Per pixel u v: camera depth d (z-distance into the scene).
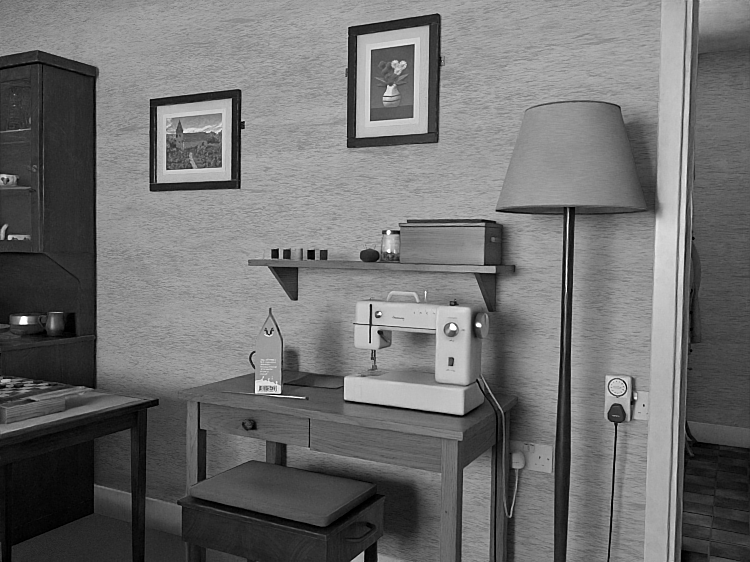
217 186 2.722
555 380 2.159
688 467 3.893
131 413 2.211
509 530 2.241
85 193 3.006
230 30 2.700
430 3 2.313
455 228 2.100
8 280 3.314
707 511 3.235
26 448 1.885
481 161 2.248
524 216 2.188
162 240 2.896
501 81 2.210
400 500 2.420
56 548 2.739
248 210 2.686
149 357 2.949
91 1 3.046
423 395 1.952
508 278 2.218
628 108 2.037
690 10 1.953
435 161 2.322
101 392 2.344
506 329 2.226
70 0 3.107
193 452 2.193
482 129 2.243
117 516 3.041
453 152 2.291
